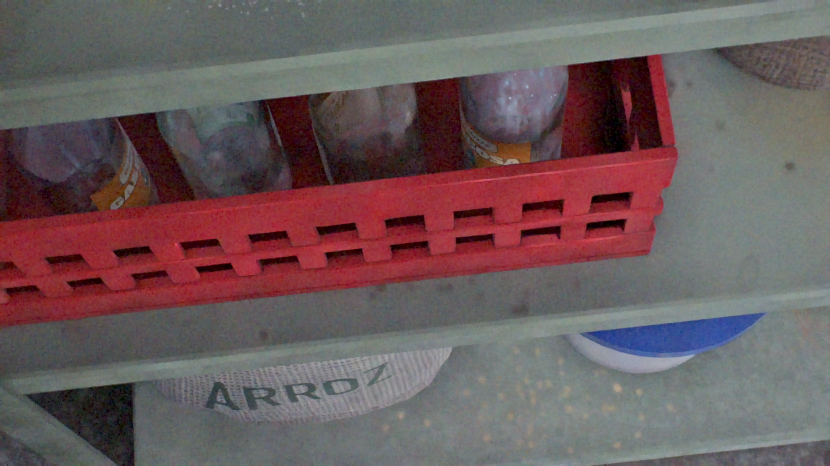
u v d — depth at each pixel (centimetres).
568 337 128.3
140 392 131.9
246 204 72.8
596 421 128.4
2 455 140.9
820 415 127.4
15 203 88.9
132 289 83.3
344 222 76.1
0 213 87.4
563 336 131.3
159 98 52.2
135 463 129.8
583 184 74.3
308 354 86.1
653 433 127.7
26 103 51.6
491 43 50.9
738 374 129.1
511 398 129.6
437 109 89.4
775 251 85.9
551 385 129.8
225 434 130.0
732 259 85.9
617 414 128.5
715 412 128.1
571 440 128.0
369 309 86.2
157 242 76.2
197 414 130.8
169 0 52.0
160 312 86.9
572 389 129.6
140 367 85.9
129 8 52.0
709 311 85.9
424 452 128.4
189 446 129.9
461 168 87.9
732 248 86.2
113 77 51.0
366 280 85.5
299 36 51.2
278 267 83.2
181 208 73.0
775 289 85.1
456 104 89.4
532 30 50.7
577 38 51.0
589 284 85.9
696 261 86.0
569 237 82.3
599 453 127.4
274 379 110.4
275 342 85.9
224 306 86.8
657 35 51.4
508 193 74.5
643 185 75.3
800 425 127.2
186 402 116.7
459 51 51.1
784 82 87.7
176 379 114.6
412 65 51.7
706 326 110.8
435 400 130.0
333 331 85.9
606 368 130.0
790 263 85.6
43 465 140.3
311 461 128.7
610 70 89.2
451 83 89.9
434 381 130.6
